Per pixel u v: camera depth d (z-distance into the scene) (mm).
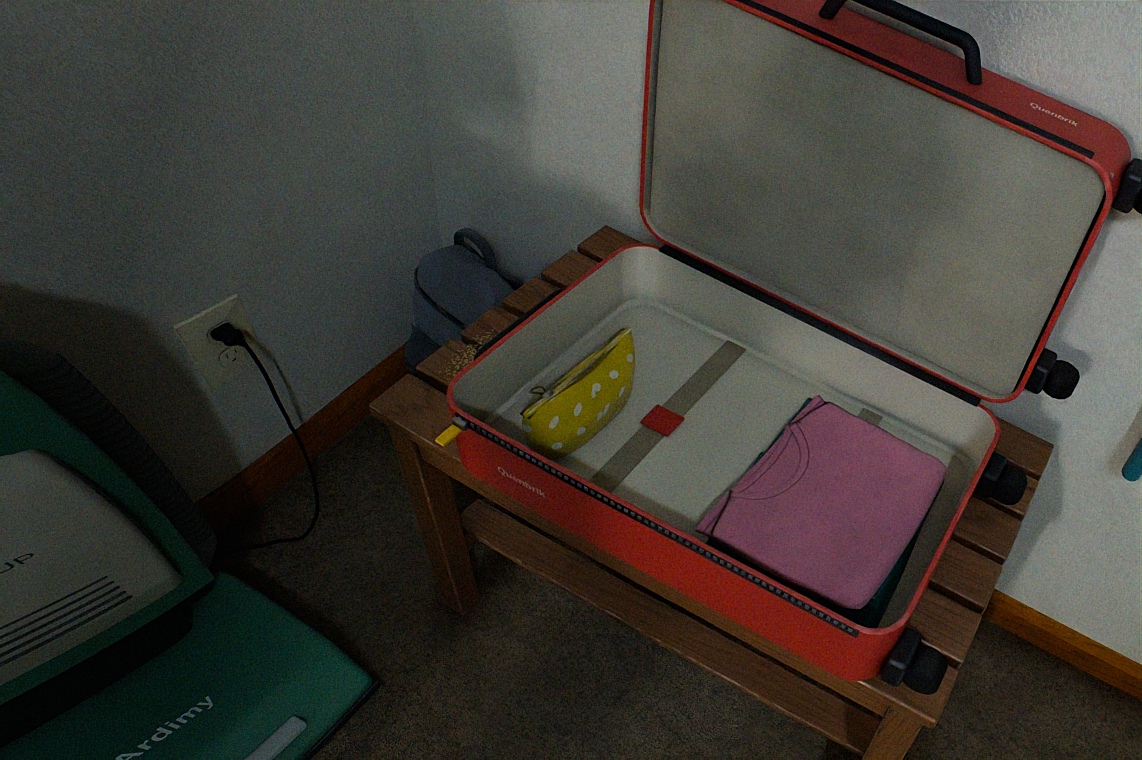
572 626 1290
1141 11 810
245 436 1208
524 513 969
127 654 999
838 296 1026
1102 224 879
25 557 797
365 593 1232
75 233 919
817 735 1272
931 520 1000
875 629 787
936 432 1074
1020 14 855
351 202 1218
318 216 1169
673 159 1000
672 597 949
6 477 762
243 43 961
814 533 911
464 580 1213
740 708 1271
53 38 853
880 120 871
